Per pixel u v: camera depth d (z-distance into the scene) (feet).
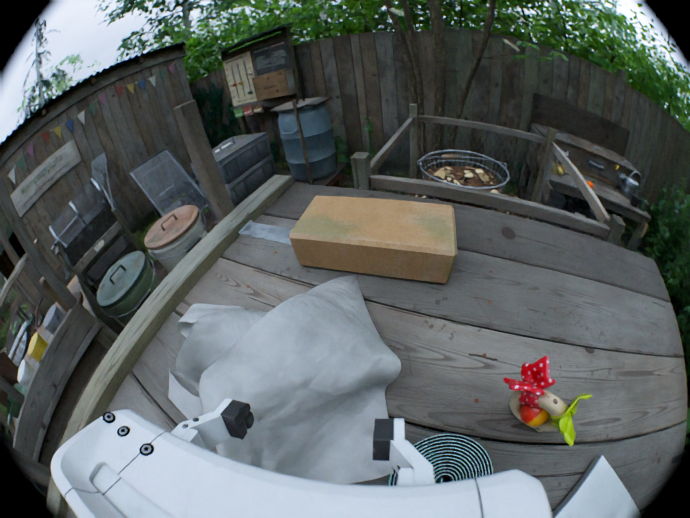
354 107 7.498
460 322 1.005
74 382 1.267
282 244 1.503
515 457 0.535
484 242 1.311
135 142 7.021
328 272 1.293
